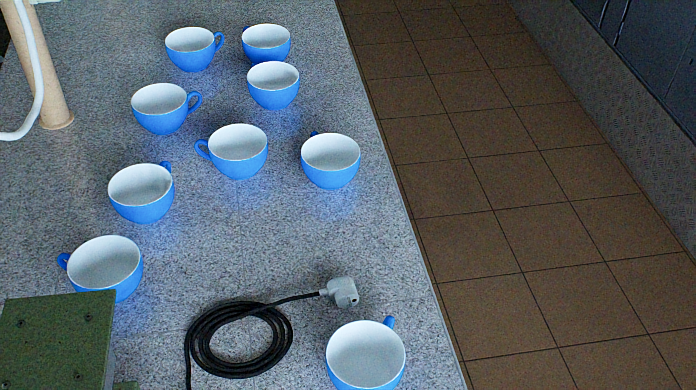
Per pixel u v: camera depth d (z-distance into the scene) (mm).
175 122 1329
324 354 993
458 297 2175
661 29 2356
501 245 2342
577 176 2610
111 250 1087
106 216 1190
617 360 2014
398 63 3168
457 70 3133
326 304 1059
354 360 976
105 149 1323
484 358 2011
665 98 2376
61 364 684
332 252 1138
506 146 2736
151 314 1040
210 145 1256
